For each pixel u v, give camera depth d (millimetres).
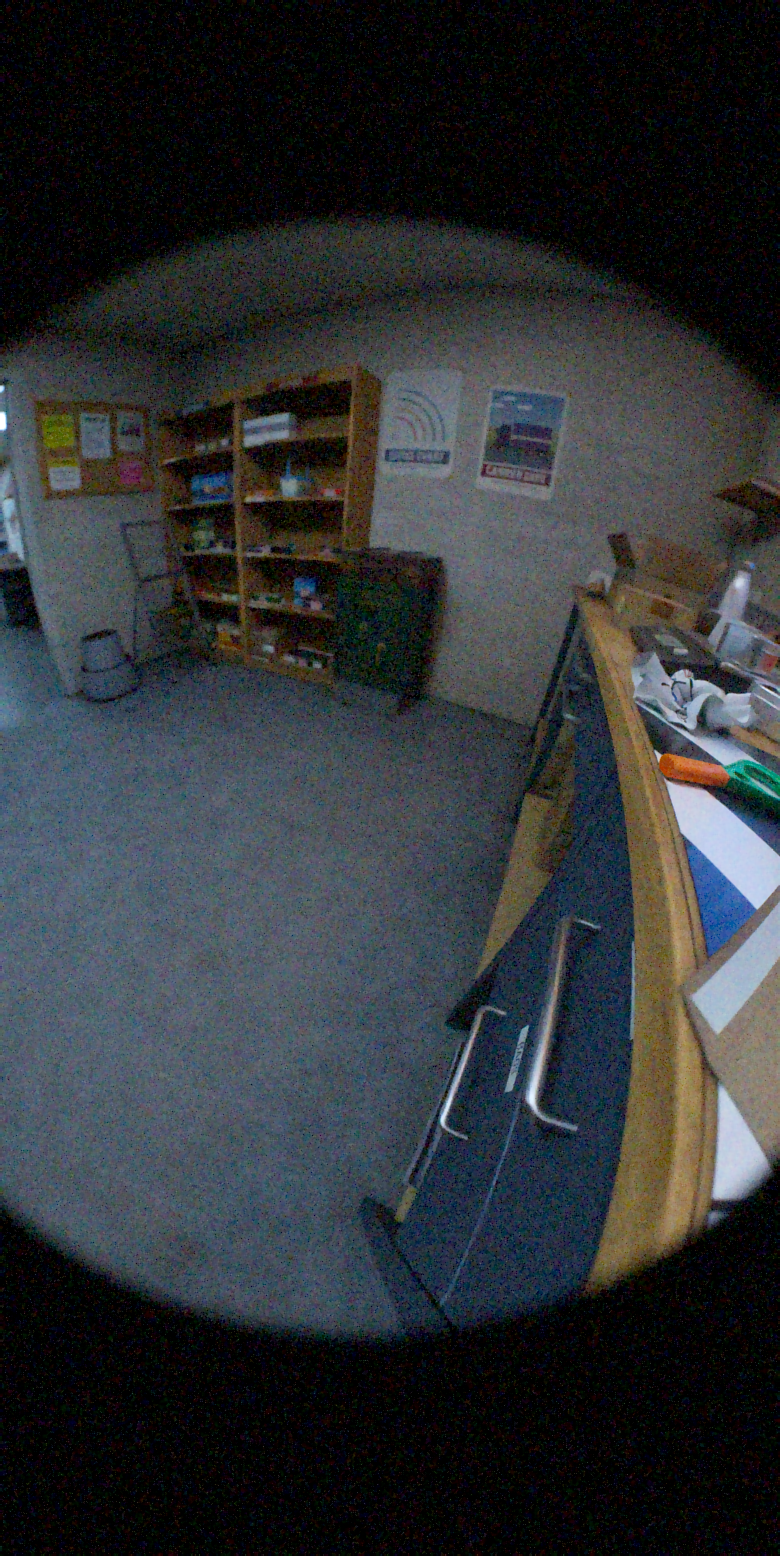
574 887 374
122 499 1906
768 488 653
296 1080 719
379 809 1499
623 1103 128
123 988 830
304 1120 647
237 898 1115
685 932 126
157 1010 803
